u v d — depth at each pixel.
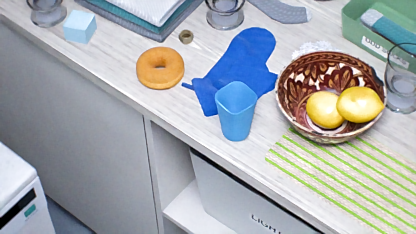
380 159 1.510
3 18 1.778
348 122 1.545
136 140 1.769
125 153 1.851
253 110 1.490
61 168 2.194
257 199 1.686
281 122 1.570
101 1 1.716
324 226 1.439
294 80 1.555
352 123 1.540
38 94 1.972
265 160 1.514
